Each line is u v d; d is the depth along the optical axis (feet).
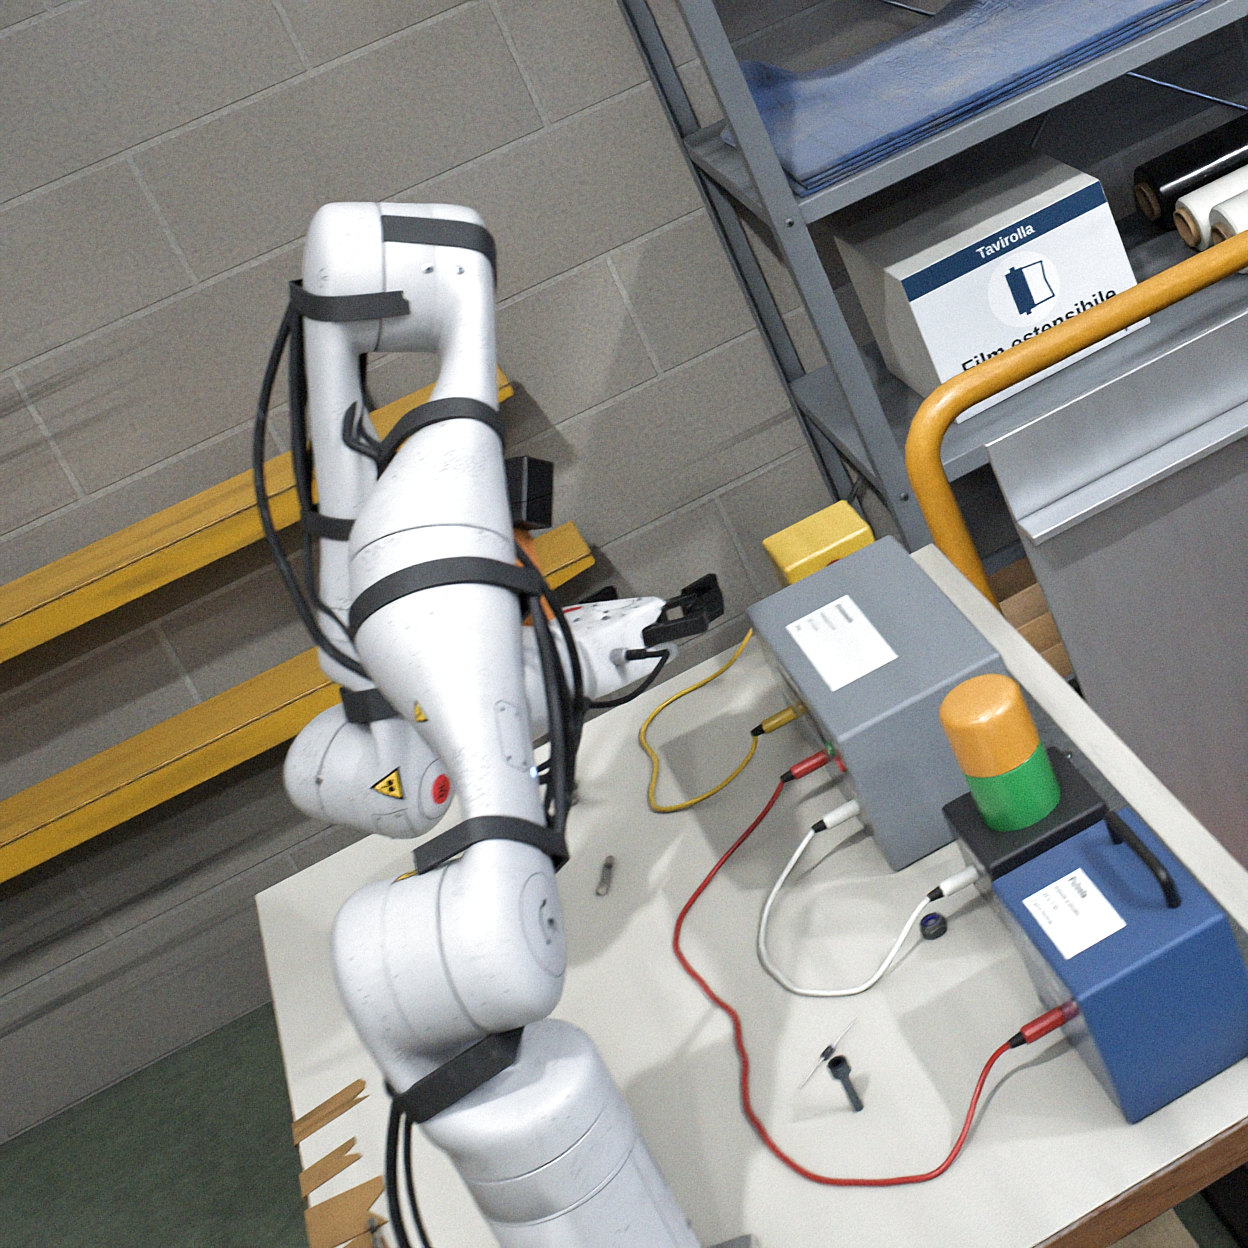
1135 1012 4.528
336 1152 5.331
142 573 9.922
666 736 6.470
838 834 5.791
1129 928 4.603
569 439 11.149
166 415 10.439
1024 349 7.257
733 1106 5.031
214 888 11.035
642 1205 4.255
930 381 10.433
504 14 10.564
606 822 6.184
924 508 7.270
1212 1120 4.541
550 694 4.374
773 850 5.822
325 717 4.939
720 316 11.279
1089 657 7.175
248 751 10.272
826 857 5.722
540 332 10.973
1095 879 4.771
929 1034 5.029
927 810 5.556
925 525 10.091
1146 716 7.304
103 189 10.117
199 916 11.040
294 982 6.001
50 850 10.057
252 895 11.111
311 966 6.041
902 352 10.663
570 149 10.820
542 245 10.879
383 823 4.818
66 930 10.825
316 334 4.698
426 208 4.800
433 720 4.215
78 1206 10.343
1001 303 10.299
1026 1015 4.981
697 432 11.377
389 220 4.723
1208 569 7.256
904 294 10.120
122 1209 10.222
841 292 11.478
